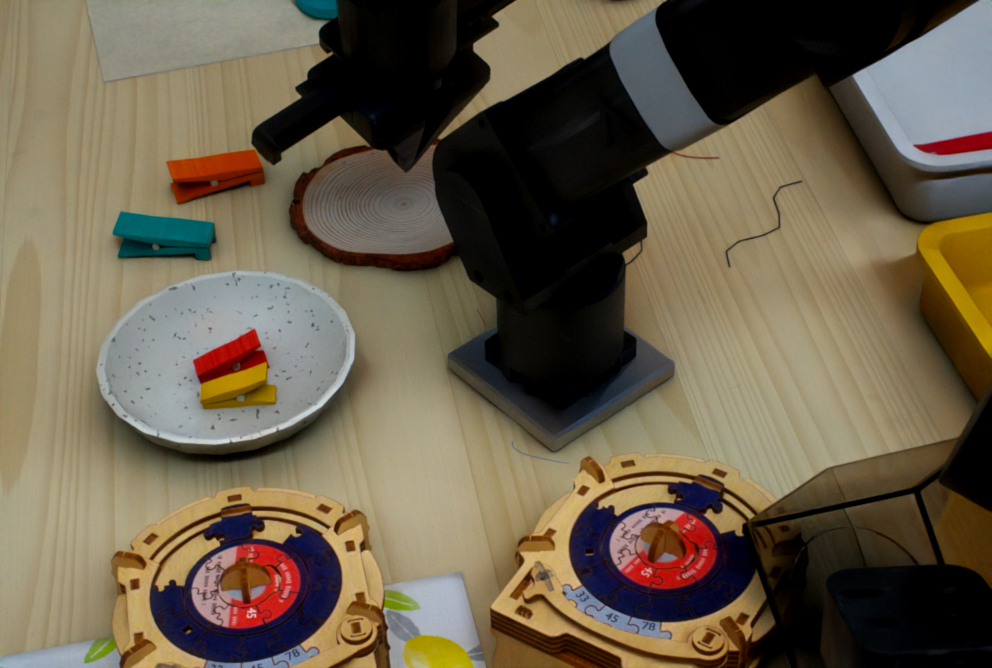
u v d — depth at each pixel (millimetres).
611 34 1083
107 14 1113
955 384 843
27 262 930
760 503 728
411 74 825
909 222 937
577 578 697
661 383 846
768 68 603
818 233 932
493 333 863
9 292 912
